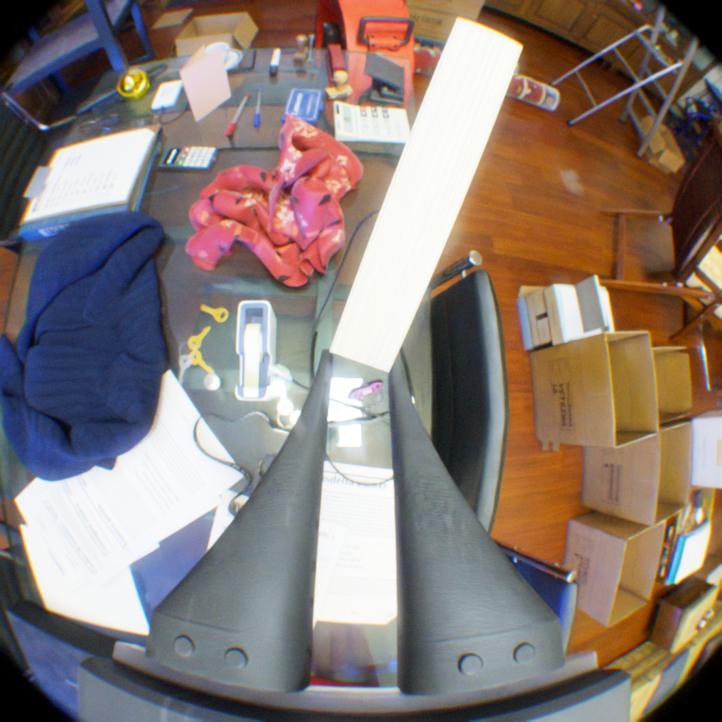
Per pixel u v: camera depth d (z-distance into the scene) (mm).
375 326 110
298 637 54
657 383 1301
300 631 55
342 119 601
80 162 508
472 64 72
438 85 76
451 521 71
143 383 448
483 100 77
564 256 1523
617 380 1161
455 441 559
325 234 518
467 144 83
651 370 973
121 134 535
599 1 1264
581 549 1185
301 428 94
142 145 531
